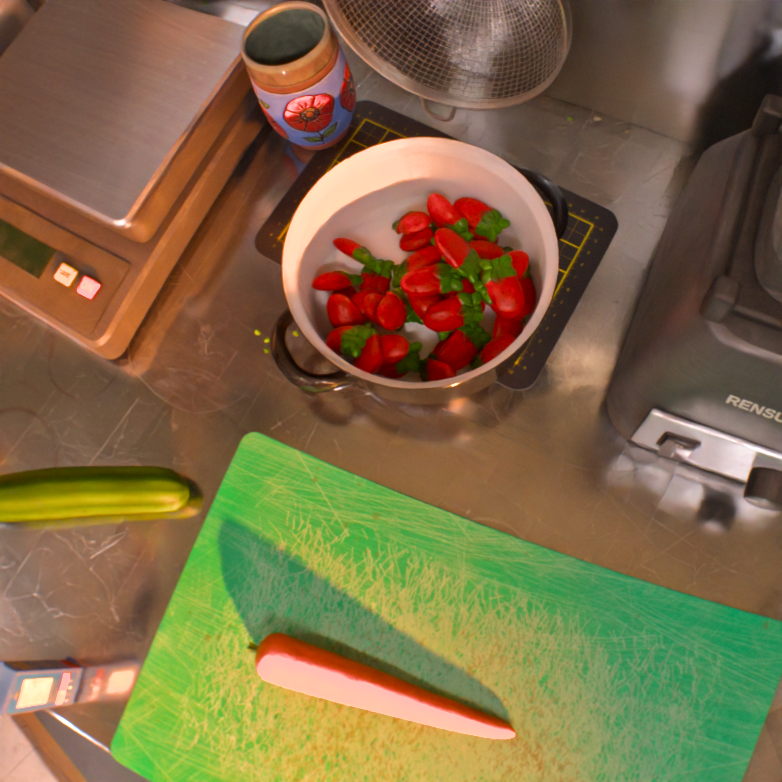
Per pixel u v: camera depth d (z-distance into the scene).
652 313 0.520
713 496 0.592
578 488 0.598
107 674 0.531
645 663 0.526
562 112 0.740
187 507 0.592
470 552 0.565
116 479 0.565
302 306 0.577
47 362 0.643
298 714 0.512
